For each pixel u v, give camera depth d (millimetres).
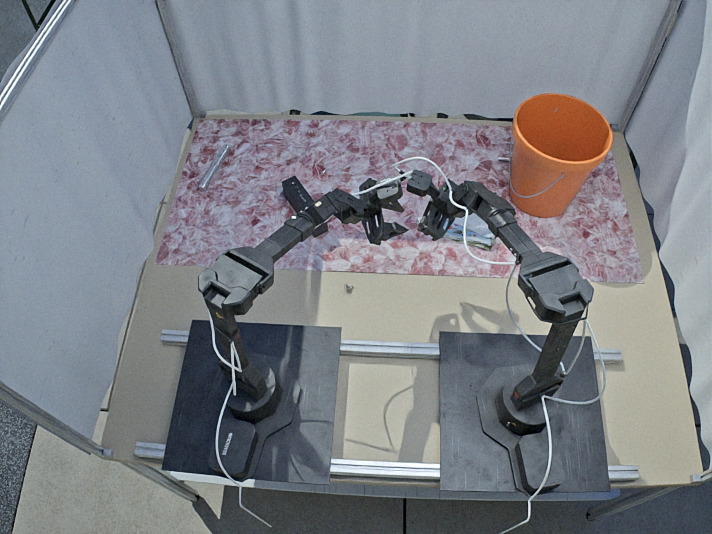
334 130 1770
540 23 1475
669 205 1452
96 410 1279
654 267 1475
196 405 1266
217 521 1812
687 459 1193
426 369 1340
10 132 901
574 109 1461
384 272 1485
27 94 951
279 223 1579
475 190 1103
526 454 1135
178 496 1857
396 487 1649
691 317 1318
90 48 1155
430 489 1643
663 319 1389
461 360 1311
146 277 1497
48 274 1060
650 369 1318
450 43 1569
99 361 1270
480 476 1166
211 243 1549
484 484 1157
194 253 1533
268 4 1479
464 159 1692
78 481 1880
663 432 1232
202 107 1825
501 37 1530
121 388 1327
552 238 1531
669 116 1458
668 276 2273
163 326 1417
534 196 1487
